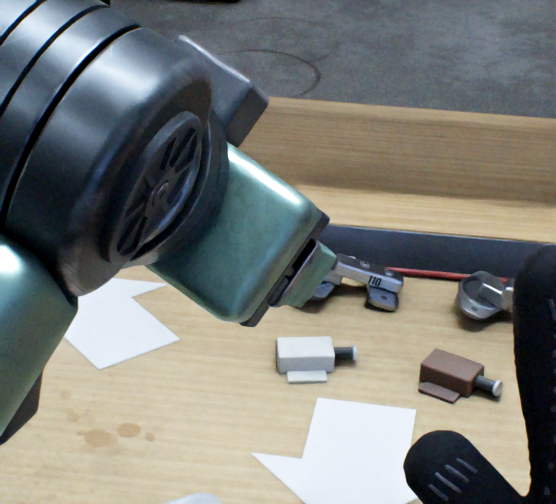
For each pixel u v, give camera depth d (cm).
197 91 37.8
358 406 105.8
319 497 97.4
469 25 399.6
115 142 35.0
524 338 65.0
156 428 103.3
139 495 97.3
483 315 113.6
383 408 105.7
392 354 111.6
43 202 35.4
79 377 108.2
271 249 48.1
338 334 113.7
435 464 68.2
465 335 114.0
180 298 117.5
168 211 40.2
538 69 376.1
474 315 113.4
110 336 112.5
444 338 113.6
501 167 133.3
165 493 97.5
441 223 124.5
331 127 139.3
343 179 130.7
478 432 103.8
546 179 131.6
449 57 381.1
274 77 368.1
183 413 104.9
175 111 37.0
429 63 377.6
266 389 107.5
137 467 99.7
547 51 386.0
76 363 109.7
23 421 45.4
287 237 48.2
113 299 116.9
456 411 105.8
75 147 35.1
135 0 408.9
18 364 36.4
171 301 117.1
